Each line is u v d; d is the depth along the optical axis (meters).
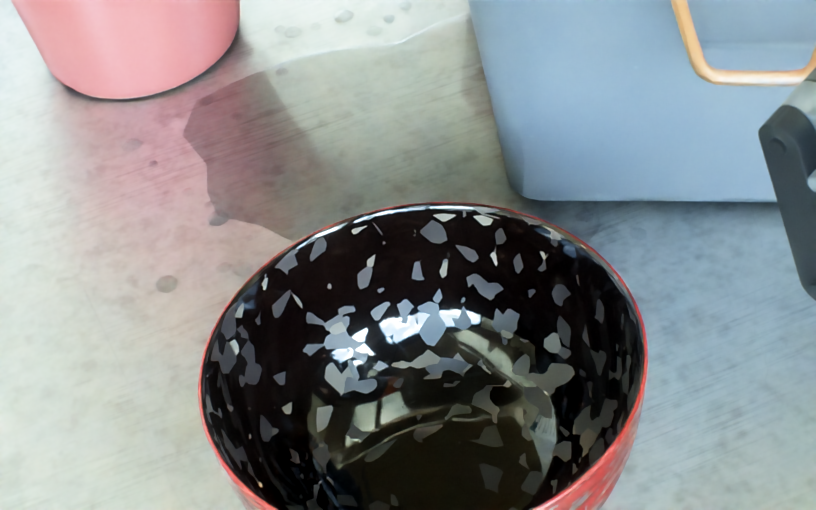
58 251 0.645
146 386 0.596
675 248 0.611
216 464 0.570
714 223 0.617
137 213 0.654
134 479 0.569
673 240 0.614
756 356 0.575
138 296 0.625
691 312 0.591
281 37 0.715
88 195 0.664
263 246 0.635
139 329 0.614
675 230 0.617
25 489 0.571
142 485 0.567
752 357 0.575
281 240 0.636
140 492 0.566
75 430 0.586
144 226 0.649
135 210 0.655
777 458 0.546
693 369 0.574
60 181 0.671
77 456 0.579
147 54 0.679
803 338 0.577
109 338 0.613
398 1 0.722
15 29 0.740
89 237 0.648
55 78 0.714
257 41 0.715
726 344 0.580
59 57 0.688
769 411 0.559
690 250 0.610
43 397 0.598
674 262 0.607
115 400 0.593
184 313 0.617
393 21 0.713
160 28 0.672
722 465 0.547
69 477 0.573
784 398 0.562
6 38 0.736
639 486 0.545
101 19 0.661
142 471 0.571
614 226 0.622
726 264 0.604
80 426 0.587
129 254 0.640
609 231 0.620
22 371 0.607
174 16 0.671
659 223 0.620
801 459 0.544
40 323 0.622
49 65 0.704
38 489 0.571
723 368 0.573
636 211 0.626
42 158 0.681
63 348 0.612
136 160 0.674
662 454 0.552
